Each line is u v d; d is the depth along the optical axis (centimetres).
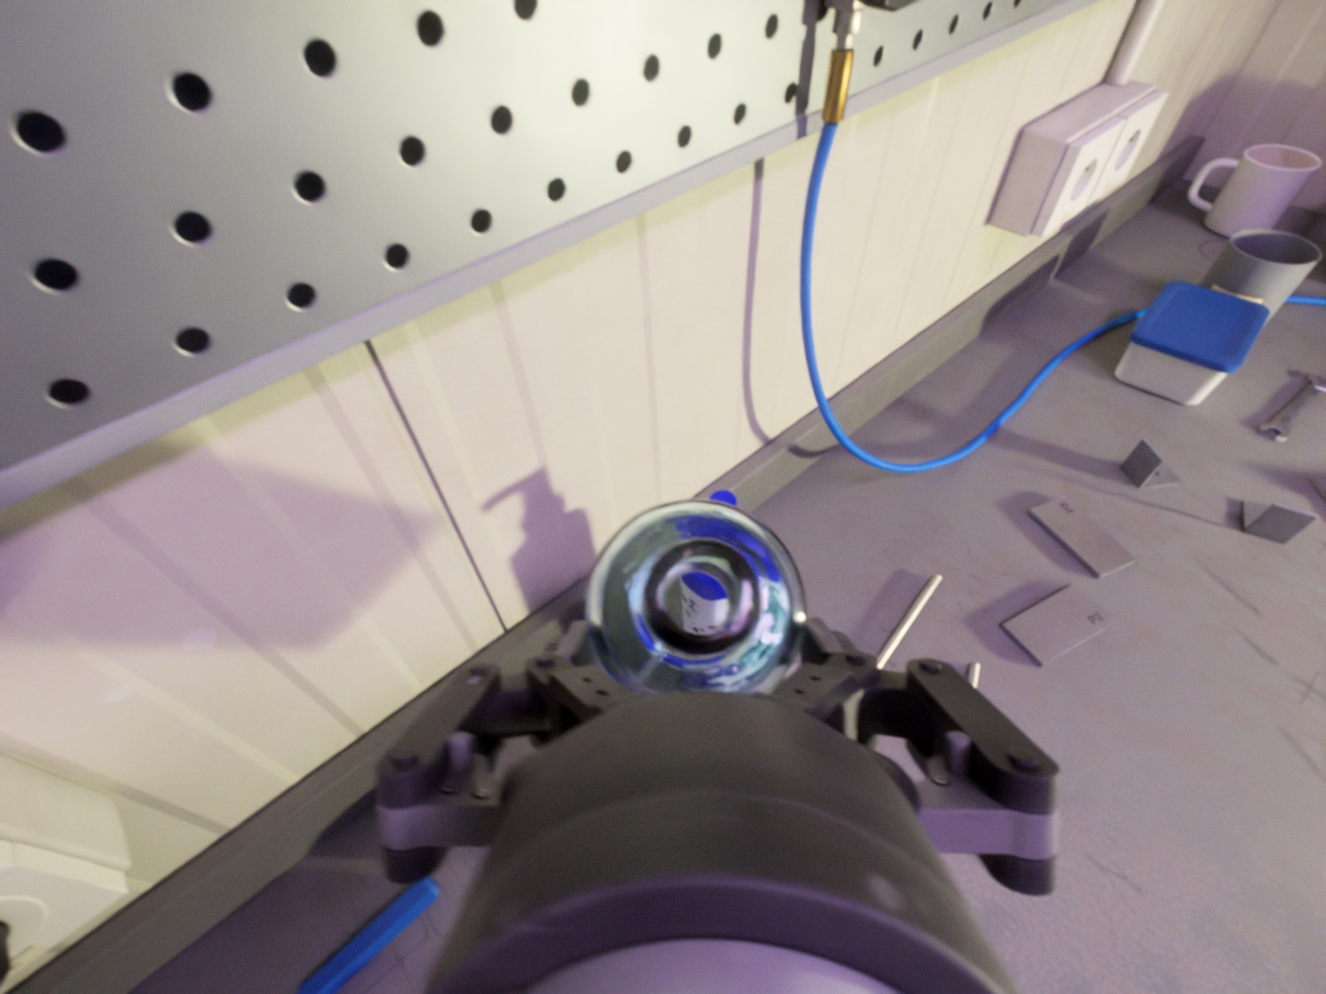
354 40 19.5
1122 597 52.6
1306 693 46.5
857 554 57.1
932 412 68.5
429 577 38.7
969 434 66.0
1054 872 12.0
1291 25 82.8
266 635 33.0
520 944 6.2
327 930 40.9
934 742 15.2
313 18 18.6
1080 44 55.5
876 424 67.9
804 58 32.3
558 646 21.1
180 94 19.1
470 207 25.0
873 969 6.0
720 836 6.6
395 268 24.6
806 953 6.0
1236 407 66.0
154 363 20.9
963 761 13.1
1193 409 66.2
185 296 20.4
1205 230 88.8
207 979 39.6
